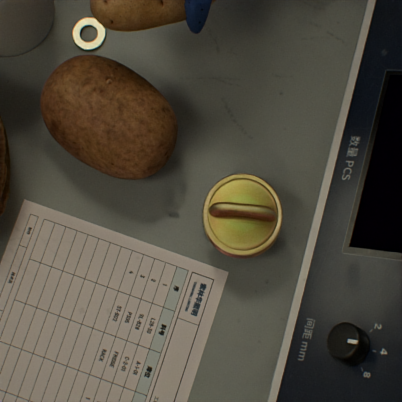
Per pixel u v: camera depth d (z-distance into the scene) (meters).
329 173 0.725
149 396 0.730
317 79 0.786
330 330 0.684
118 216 0.762
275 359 0.737
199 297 0.747
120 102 0.715
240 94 0.784
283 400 0.684
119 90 0.719
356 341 0.655
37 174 0.770
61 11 0.801
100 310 0.745
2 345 0.740
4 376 0.734
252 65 0.789
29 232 0.759
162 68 0.789
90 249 0.756
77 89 0.721
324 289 0.696
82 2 0.803
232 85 0.786
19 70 0.790
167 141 0.722
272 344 0.739
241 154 0.773
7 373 0.735
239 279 0.750
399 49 0.730
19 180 0.769
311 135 0.776
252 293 0.748
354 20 0.798
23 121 0.780
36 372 0.735
